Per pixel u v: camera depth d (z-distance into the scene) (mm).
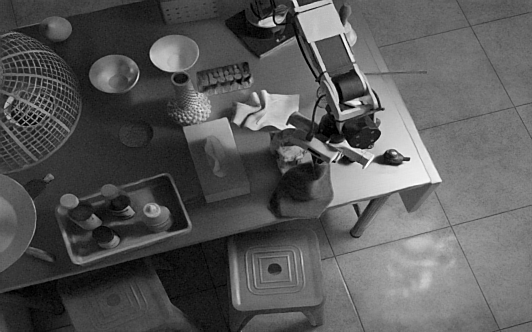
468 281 2145
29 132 1421
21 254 1322
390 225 2216
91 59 1607
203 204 1470
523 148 2317
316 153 1225
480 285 2140
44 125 1439
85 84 1582
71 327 2096
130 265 1721
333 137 1267
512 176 2279
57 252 1431
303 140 1226
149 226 1383
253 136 1530
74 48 1618
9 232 1368
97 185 1487
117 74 1581
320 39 1171
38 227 1452
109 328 1660
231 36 1630
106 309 1679
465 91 2400
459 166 2293
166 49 1592
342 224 2218
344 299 2125
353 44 1617
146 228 1446
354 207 2059
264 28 1556
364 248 2187
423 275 2153
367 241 2196
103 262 1422
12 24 2512
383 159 1508
